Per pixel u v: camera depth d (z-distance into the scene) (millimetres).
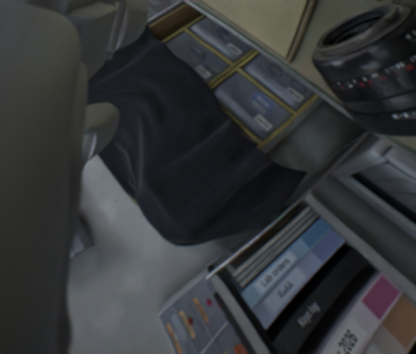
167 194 791
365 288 565
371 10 158
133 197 1024
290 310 582
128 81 1095
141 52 1173
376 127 142
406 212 786
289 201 931
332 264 607
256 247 696
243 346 603
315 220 658
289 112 855
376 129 143
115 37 106
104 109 135
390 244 797
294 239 649
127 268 917
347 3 185
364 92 137
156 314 811
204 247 906
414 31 123
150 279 876
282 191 686
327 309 557
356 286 586
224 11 332
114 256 956
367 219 839
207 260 875
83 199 1149
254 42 333
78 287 907
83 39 66
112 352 786
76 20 65
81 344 812
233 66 1028
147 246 956
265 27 282
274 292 588
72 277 933
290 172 723
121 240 993
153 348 771
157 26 1302
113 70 1158
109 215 1076
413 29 124
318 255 609
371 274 584
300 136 1085
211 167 801
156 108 981
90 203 1130
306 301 568
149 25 1286
